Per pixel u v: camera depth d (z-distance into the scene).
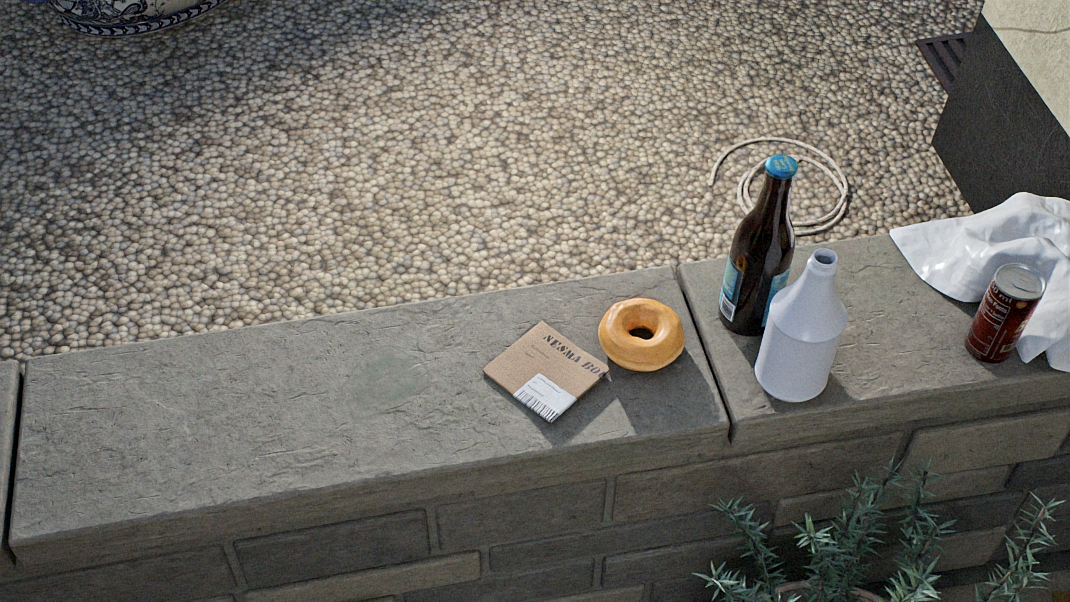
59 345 2.033
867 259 1.538
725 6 2.620
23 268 2.141
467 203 2.245
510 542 1.570
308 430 1.373
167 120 2.388
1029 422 1.553
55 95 2.432
